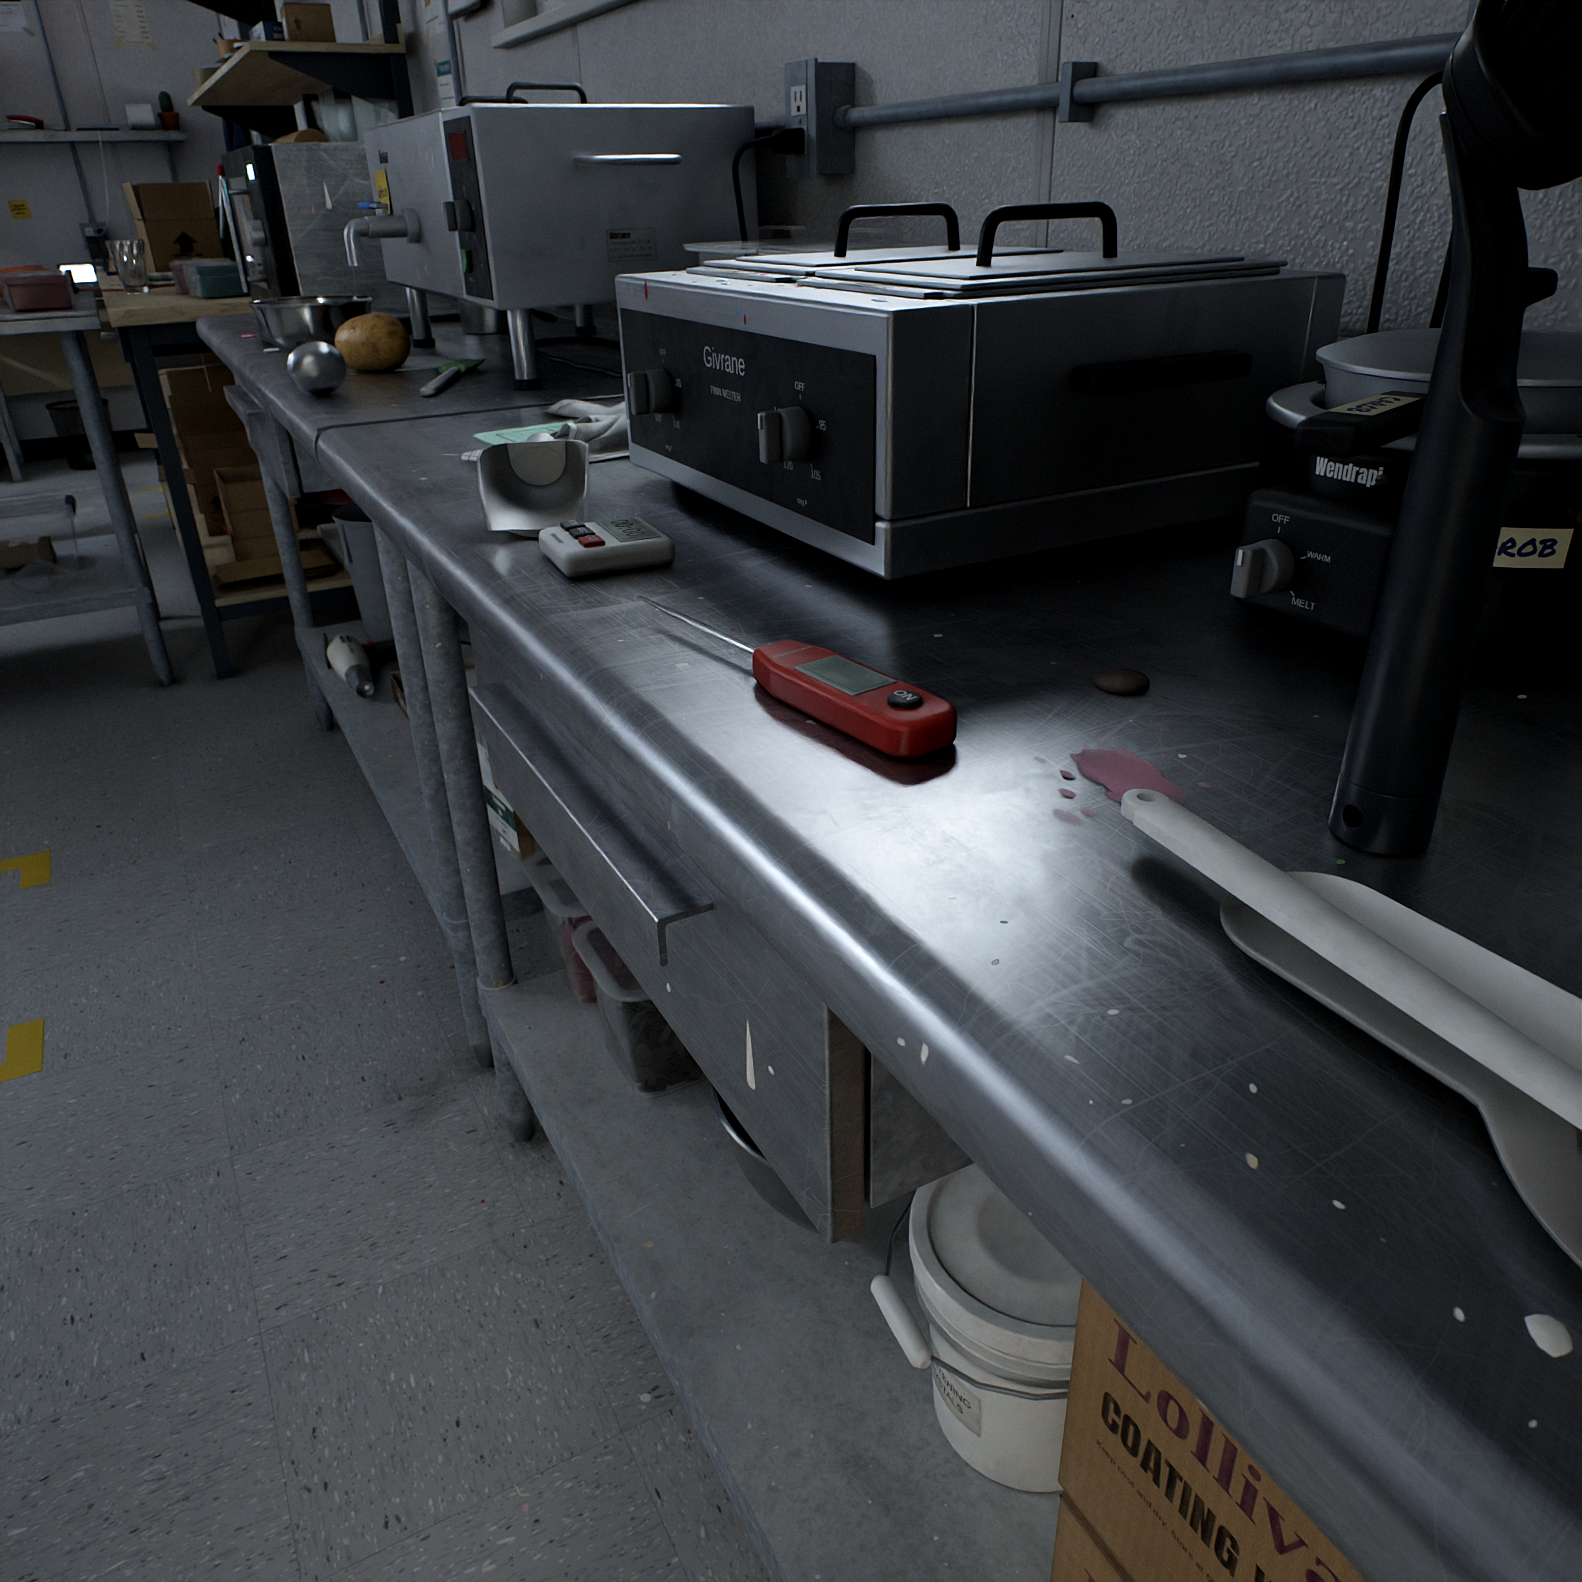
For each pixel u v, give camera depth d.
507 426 1.178
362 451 1.082
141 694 3.009
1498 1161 0.275
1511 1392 0.223
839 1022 0.429
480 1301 1.332
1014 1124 0.306
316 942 1.984
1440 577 0.357
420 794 1.908
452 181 1.351
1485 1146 0.279
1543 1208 0.249
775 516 0.742
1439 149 0.770
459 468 1.003
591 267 1.350
